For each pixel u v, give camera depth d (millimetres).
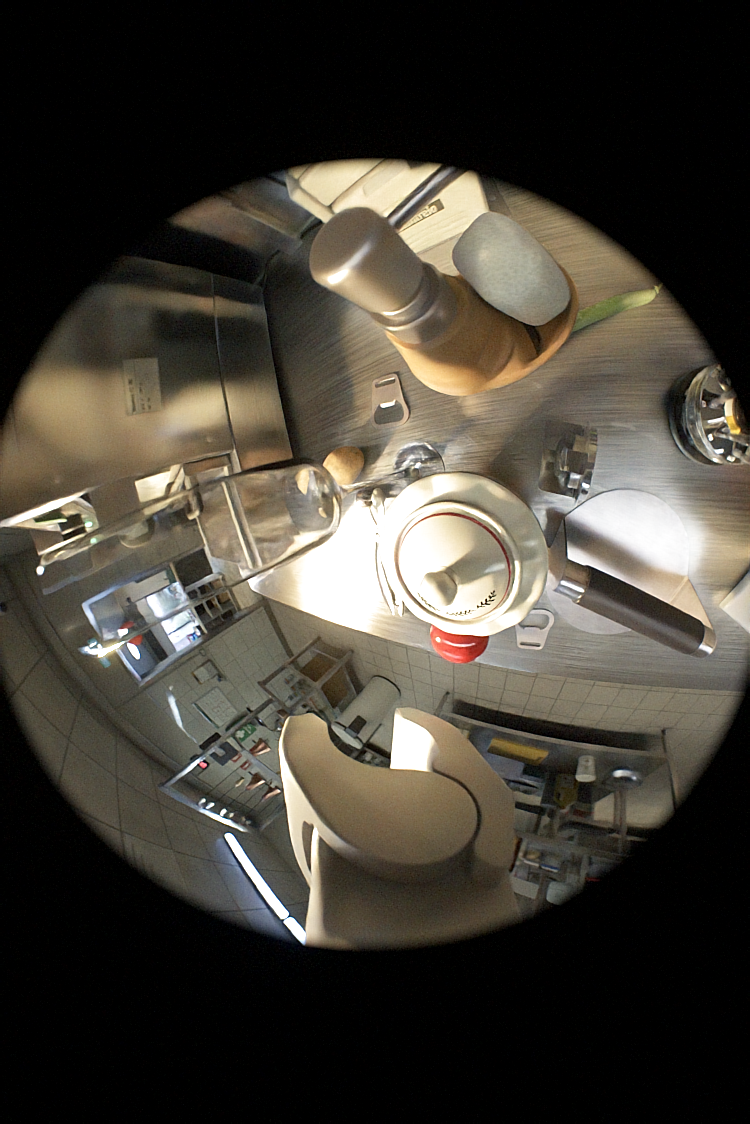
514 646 241
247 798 2460
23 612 701
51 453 80
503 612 130
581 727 1046
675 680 115
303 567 435
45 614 891
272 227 111
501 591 124
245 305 196
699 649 62
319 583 424
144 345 121
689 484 82
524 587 122
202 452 209
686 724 513
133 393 130
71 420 88
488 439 179
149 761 1431
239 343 209
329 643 2518
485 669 1391
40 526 102
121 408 125
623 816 544
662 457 91
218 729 2357
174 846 705
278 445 290
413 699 2044
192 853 778
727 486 58
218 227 93
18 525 70
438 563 134
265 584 594
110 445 126
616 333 74
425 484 137
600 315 70
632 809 809
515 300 56
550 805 982
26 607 742
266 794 1571
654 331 55
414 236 92
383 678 2140
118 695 1406
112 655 1438
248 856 1302
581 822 706
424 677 1798
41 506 80
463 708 1683
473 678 1486
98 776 641
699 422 51
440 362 99
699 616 75
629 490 118
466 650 217
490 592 126
